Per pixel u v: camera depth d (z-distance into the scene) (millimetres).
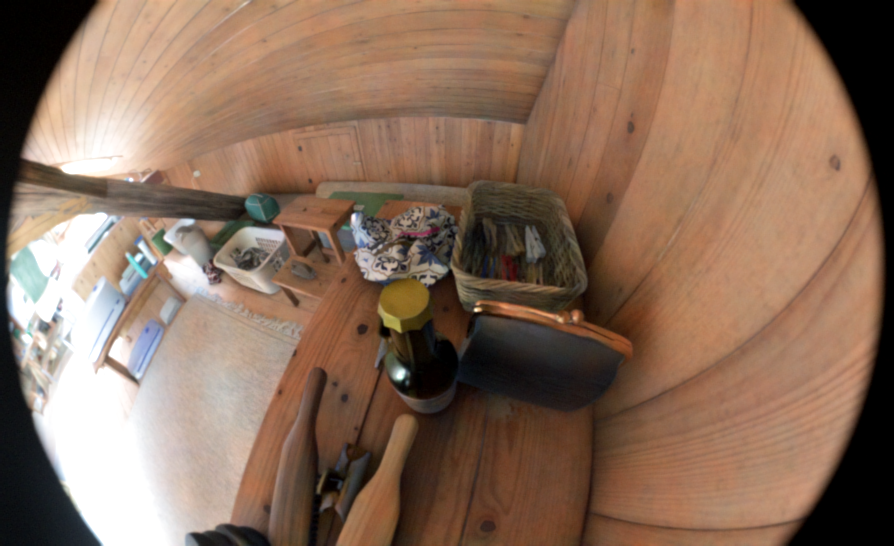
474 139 1536
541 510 159
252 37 401
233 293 1325
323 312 332
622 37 181
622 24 168
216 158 1967
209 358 976
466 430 229
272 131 1630
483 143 1544
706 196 111
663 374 139
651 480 99
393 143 1668
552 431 220
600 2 198
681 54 93
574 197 445
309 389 218
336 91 1015
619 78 223
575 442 207
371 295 354
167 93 458
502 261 357
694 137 114
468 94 1046
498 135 1477
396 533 147
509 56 645
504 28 487
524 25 453
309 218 1014
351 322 322
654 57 134
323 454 201
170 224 2141
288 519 121
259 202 1723
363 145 1714
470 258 389
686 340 123
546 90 731
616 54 212
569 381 179
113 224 743
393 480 164
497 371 207
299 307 1271
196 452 587
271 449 193
